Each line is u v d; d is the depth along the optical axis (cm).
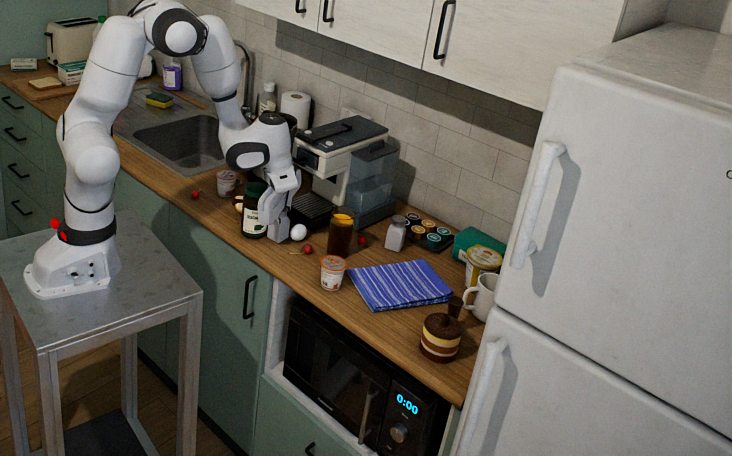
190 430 173.8
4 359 175.2
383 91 206.1
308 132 185.8
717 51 118.3
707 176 87.0
